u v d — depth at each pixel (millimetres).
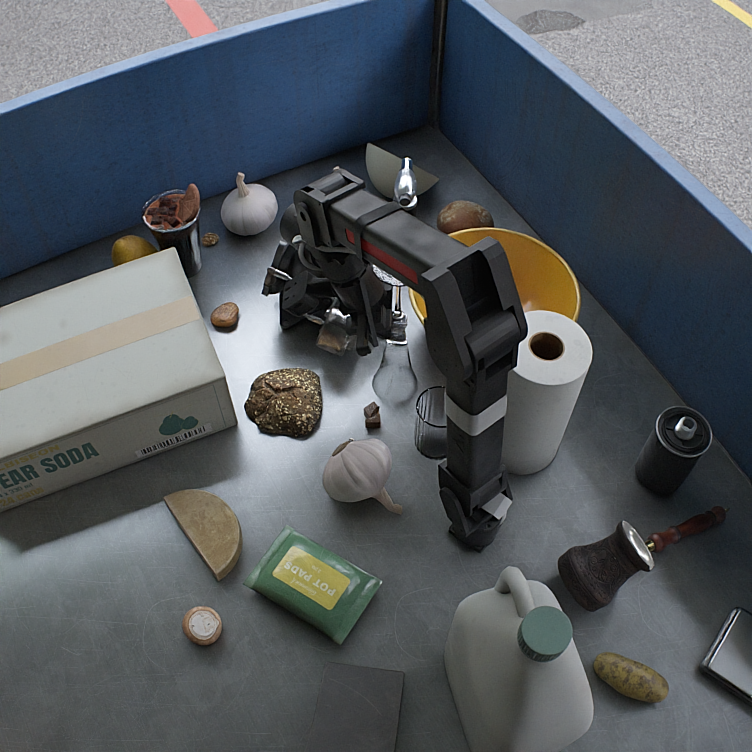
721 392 1075
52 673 916
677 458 990
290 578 961
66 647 937
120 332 1067
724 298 993
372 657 946
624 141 1047
